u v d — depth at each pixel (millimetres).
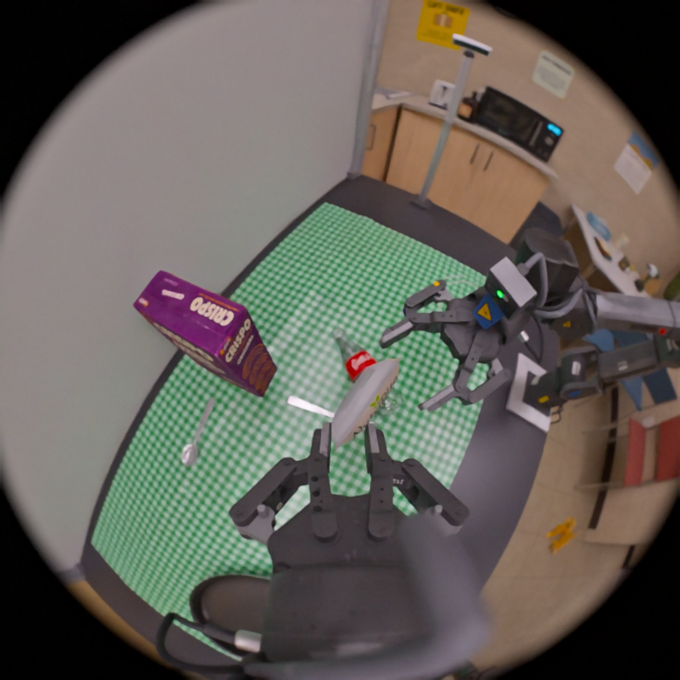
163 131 179
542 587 664
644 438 664
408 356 479
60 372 187
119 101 91
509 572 775
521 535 882
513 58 489
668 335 121
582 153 752
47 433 164
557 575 685
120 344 297
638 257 901
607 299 192
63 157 77
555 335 541
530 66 468
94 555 205
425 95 1092
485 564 307
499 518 351
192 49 103
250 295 509
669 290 627
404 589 56
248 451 386
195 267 394
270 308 499
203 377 430
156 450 361
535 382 432
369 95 457
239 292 510
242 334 268
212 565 283
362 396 180
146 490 323
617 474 835
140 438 364
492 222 1266
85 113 64
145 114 137
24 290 102
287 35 174
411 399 446
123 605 156
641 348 199
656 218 537
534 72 491
